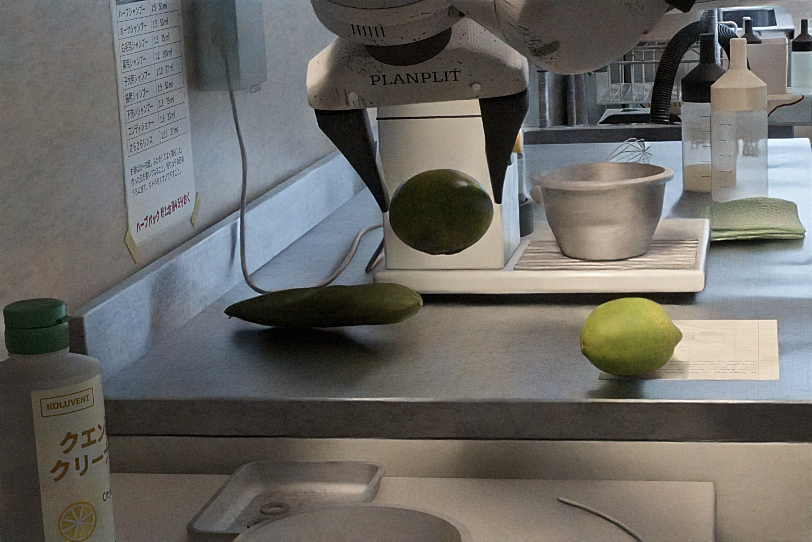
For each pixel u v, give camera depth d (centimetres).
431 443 122.4
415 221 103.8
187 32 155.5
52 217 125.3
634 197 148.4
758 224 172.5
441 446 122.3
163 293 142.3
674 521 109.8
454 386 124.5
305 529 101.1
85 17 131.8
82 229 130.9
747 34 423.2
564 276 149.0
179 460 126.4
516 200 159.0
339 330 143.0
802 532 118.7
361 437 123.4
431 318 145.6
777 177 208.7
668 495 114.6
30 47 121.8
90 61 132.8
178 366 134.0
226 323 147.4
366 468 118.0
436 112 149.1
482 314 146.1
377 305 139.4
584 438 120.3
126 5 140.1
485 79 96.9
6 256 117.6
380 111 150.0
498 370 128.2
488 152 102.5
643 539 106.9
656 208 150.6
